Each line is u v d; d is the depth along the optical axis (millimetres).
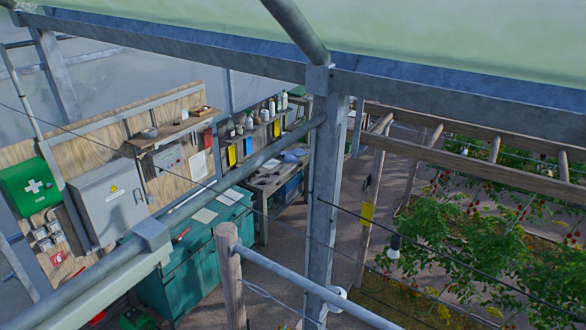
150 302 3198
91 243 2694
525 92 944
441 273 3775
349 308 1014
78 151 2396
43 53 2098
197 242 3017
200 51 1294
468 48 747
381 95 991
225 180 809
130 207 2718
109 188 2508
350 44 944
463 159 1410
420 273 3772
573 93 892
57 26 1792
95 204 2451
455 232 4254
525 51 682
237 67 1248
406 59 913
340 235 4268
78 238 2595
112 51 2488
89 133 2423
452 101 881
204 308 3369
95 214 2475
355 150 1560
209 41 1491
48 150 2200
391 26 770
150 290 3046
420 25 1063
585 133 763
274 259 3920
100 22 1864
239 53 1183
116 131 2594
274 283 3635
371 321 982
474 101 848
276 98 4069
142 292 3196
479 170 1396
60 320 530
